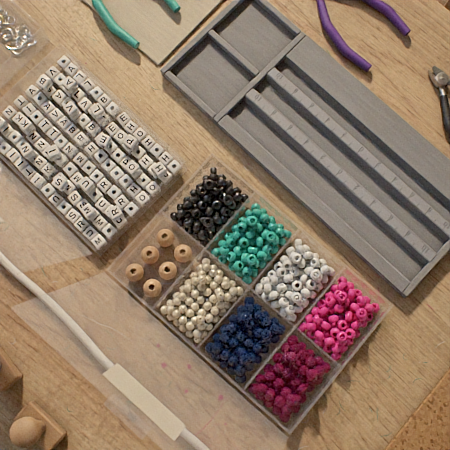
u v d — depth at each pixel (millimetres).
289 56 589
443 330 550
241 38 600
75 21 607
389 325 551
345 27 606
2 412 536
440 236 562
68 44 602
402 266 557
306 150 571
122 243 564
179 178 576
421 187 571
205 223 544
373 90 594
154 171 556
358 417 536
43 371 542
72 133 572
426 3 612
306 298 543
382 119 577
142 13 605
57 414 535
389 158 577
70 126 573
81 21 607
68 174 565
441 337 549
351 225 564
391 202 569
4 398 538
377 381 542
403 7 611
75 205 563
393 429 534
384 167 567
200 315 530
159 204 572
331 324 541
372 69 598
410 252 559
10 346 546
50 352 546
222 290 543
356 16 609
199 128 586
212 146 583
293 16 609
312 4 611
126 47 602
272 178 577
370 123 576
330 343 532
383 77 597
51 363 544
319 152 570
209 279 544
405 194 563
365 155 570
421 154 570
